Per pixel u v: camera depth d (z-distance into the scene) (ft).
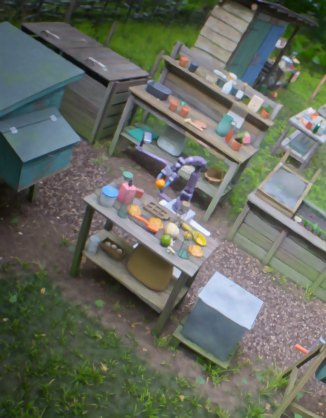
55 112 7.993
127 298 9.486
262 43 22.198
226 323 8.874
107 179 12.321
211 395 8.940
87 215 7.895
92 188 11.542
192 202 14.399
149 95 12.352
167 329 9.589
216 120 13.925
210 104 13.673
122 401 7.424
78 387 6.989
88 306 8.551
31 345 6.888
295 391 8.746
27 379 6.339
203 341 9.263
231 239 13.962
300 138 25.189
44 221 9.369
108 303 8.995
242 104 13.200
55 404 6.401
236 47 19.243
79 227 10.080
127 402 7.482
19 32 7.624
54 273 8.517
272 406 9.755
